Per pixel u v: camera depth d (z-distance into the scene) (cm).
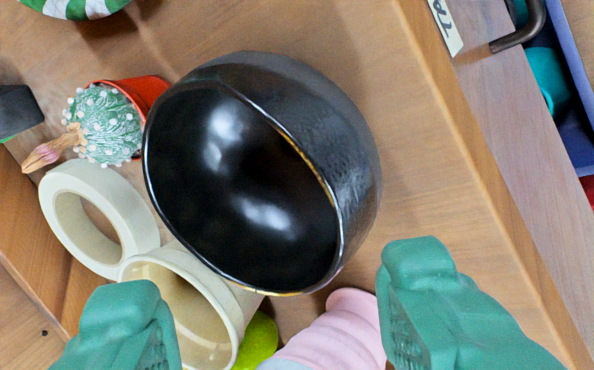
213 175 31.0
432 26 26.5
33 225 49.6
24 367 49.2
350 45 26.3
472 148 26.8
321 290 37.4
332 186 21.1
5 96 40.7
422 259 11.6
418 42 24.9
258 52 24.1
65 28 36.7
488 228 27.7
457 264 30.0
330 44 26.8
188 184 29.9
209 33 30.5
